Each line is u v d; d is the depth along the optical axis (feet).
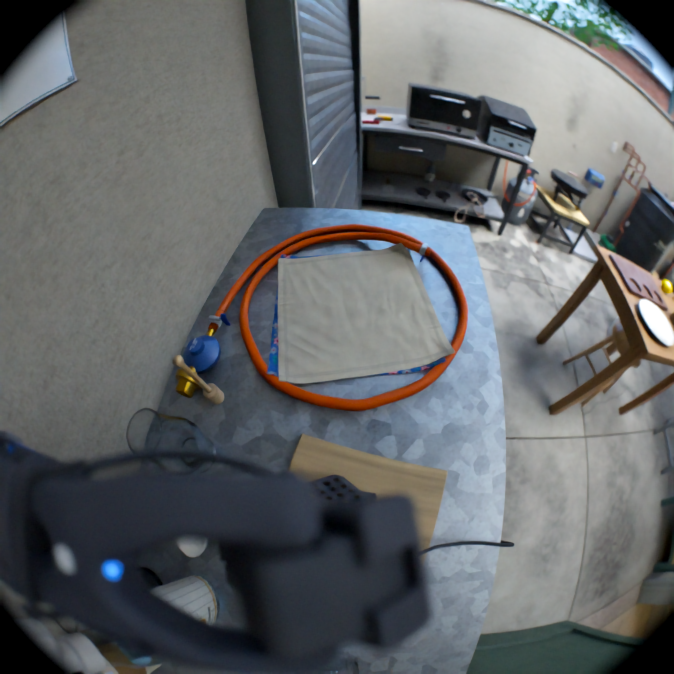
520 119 3.672
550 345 4.529
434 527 0.733
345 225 1.606
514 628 1.766
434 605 0.596
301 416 1.030
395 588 0.176
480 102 3.676
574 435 3.480
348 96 3.415
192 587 0.527
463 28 2.842
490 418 0.982
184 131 0.840
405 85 4.907
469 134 4.449
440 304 1.304
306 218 1.748
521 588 2.211
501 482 0.834
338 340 1.201
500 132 4.065
